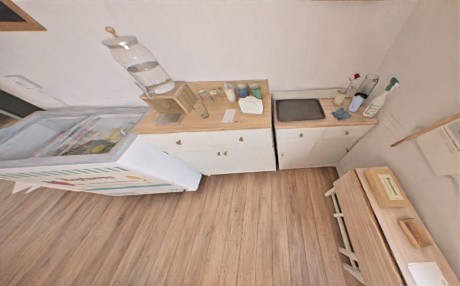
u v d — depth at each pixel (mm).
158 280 1019
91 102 978
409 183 729
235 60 800
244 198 1400
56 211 1312
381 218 638
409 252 560
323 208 1343
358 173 784
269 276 1036
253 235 1200
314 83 975
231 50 752
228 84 915
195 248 1140
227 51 755
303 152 1234
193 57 769
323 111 920
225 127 791
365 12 652
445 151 539
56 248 1134
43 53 701
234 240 1176
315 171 1599
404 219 625
